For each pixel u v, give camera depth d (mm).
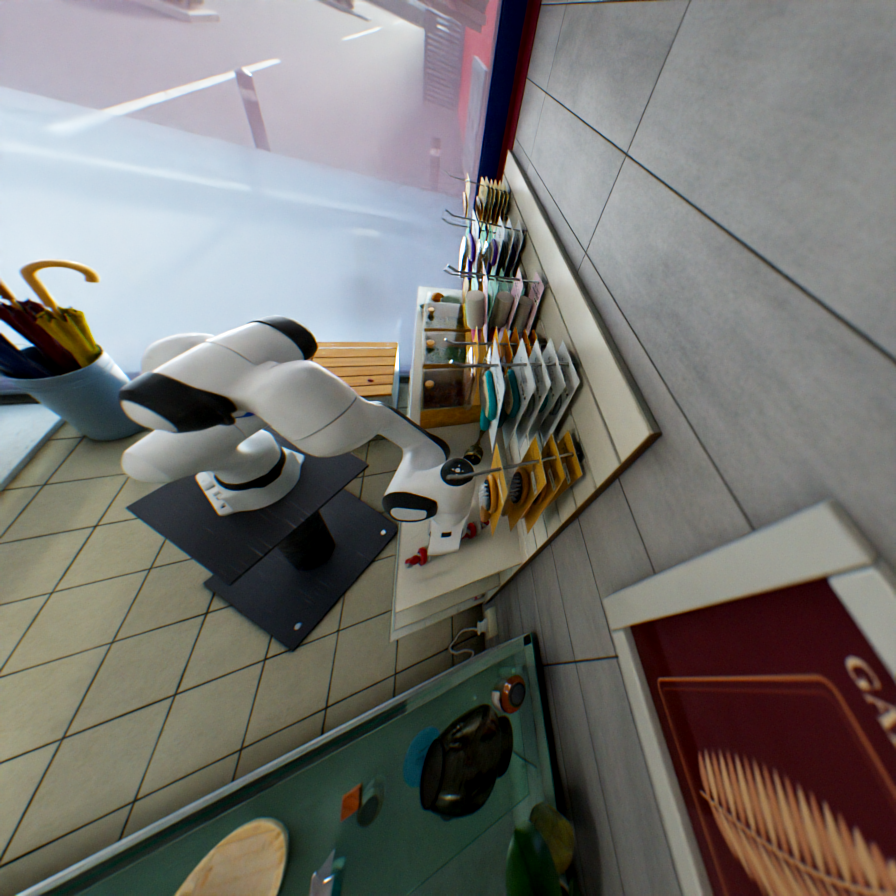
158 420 395
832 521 217
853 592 205
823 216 248
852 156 233
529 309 776
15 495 1107
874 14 225
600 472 494
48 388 1066
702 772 318
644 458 432
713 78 352
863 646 209
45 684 891
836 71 244
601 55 593
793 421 262
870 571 198
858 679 211
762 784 264
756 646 274
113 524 1145
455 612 1155
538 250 815
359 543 1361
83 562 1062
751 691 276
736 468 307
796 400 261
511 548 839
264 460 733
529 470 550
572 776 579
